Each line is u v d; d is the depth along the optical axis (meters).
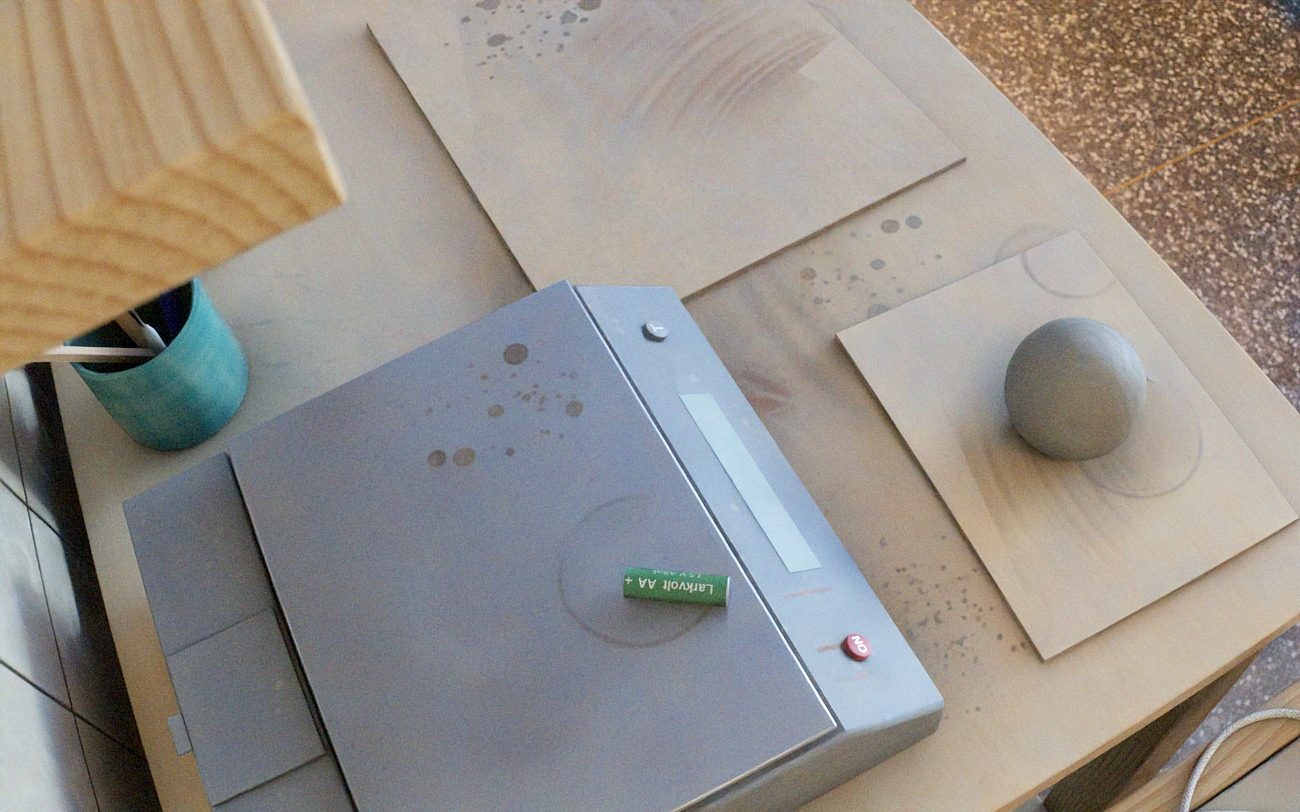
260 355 0.812
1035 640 0.639
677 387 0.670
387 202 0.873
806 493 0.653
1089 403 0.638
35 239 0.160
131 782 0.677
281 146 0.169
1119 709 0.617
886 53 0.895
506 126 0.892
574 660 0.565
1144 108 2.011
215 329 0.748
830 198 0.818
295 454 0.644
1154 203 1.897
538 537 0.601
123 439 0.790
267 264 0.856
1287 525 0.653
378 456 0.637
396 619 0.586
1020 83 2.071
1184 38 2.095
